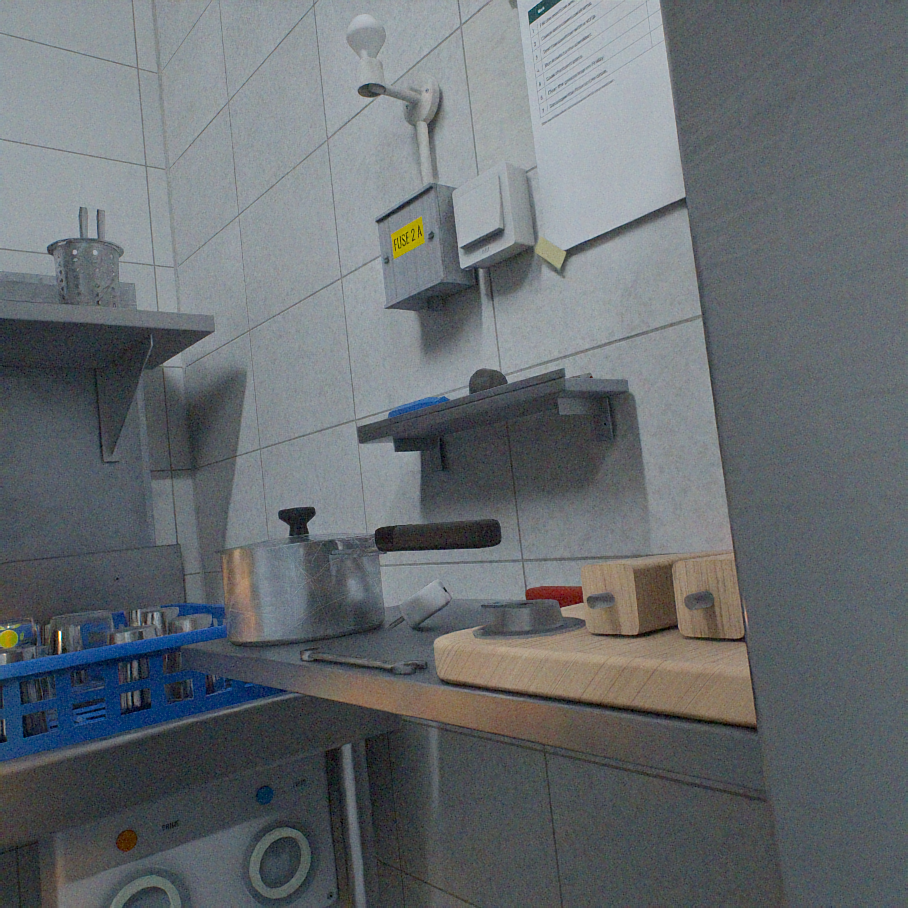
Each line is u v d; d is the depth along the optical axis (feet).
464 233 2.802
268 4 4.148
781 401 0.250
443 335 3.140
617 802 2.550
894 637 0.227
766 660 0.257
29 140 4.789
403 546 2.068
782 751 0.254
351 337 3.654
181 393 5.169
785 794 0.254
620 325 2.470
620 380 2.402
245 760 2.765
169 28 5.199
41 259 4.747
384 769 3.576
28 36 4.861
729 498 0.266
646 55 2.332
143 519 4.920
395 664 1.719
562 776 2.732
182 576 4.957
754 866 2.186
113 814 2.494
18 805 2.334
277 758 2.837
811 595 0.245
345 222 3.657
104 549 4.758
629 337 2.445
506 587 2.913
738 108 0.257
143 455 4.966
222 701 3.034
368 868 3.116
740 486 0.262
